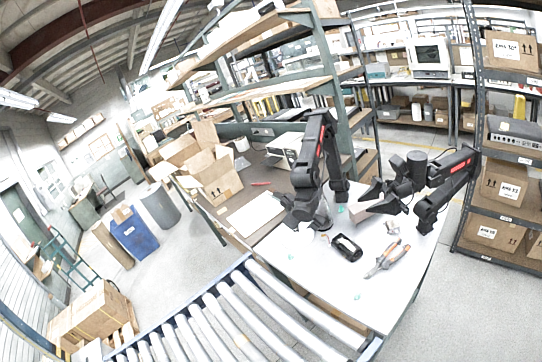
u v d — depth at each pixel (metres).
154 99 6.554
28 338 0.249
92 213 4.133
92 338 1.124
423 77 2.170
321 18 1.128
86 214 4.020
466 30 3.135
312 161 0.583
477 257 1.021
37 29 1.115
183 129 7.497
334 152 0.777
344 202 0.924
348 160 1.235
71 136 4.644
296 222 0.639
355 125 1.538
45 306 1.239
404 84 2.362
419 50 2.273
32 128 3.060
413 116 2.776
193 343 0.538
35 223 2.199
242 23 1.014
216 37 1.170
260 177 1.390
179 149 2.166
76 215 3.827
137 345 0.584
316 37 0.948
